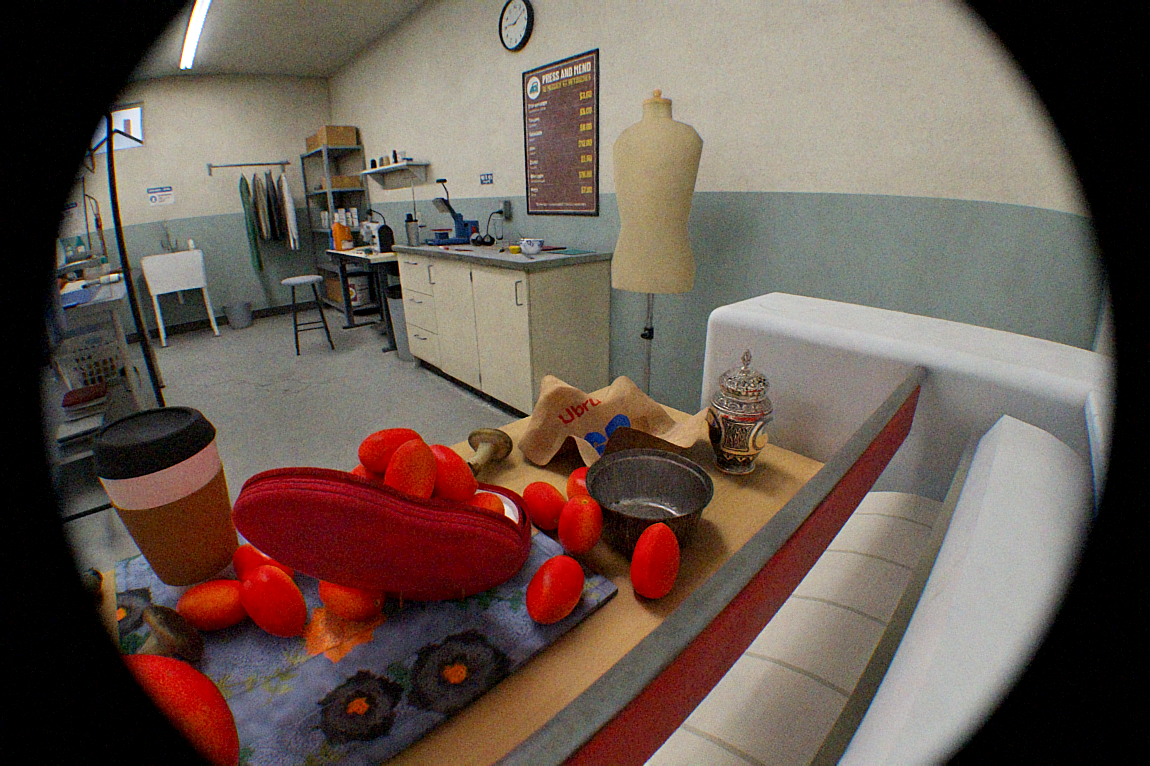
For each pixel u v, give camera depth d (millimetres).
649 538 258
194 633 200
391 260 3631
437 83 3339
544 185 2754
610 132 2309
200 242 4547
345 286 4465
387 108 4024
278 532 173
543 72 2527
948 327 376
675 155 1616
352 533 174
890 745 95
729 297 2061
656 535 258
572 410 418
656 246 1745
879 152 1487
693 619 127
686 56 1904
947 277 1433
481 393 2906
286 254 5186
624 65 2142
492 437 390
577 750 97
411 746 182
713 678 146
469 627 239
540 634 235
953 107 1283
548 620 229
